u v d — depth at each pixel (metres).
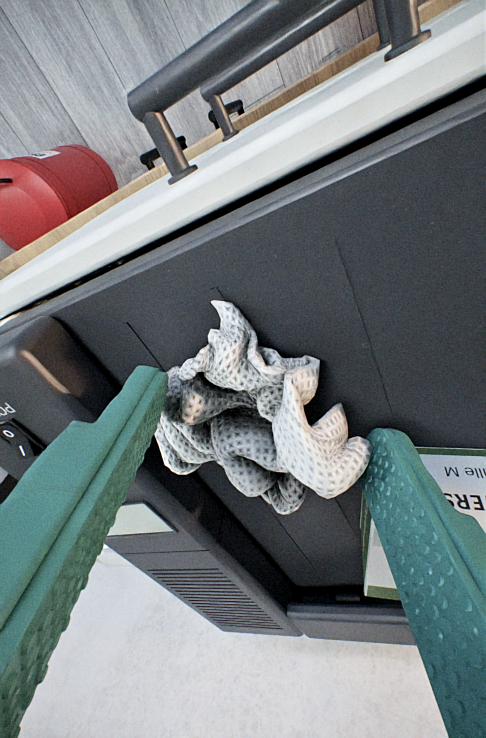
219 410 0.144
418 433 0.165
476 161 0.096
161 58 0.899
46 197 0.857
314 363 0.133
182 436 0.166
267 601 0.263
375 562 0.168
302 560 0.273
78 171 0.958
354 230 0.113
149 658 0.448
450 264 0.115
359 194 0.106
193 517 0.206
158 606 0.496
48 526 0.064
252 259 0.125
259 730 0.349
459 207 0.104
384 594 0.190
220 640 0.426
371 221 0.110
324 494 0.120
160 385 0.118
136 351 0.163
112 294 0.145
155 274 0.136
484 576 0.081
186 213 0.141
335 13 0.208
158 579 0.269
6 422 0.162
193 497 0.210
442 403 0.152
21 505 0.067
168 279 0.136
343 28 0.808
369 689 0.335
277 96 0.273
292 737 0.334
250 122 0.287
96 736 0.409
